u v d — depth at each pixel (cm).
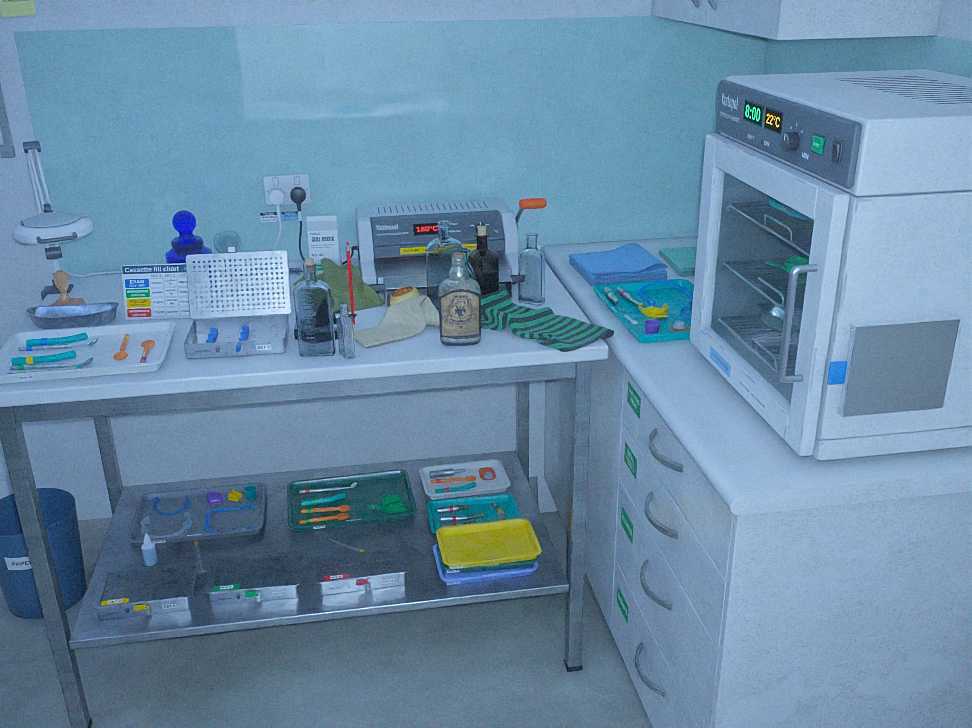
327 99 242.3
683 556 174.5
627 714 223.4
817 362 144.6
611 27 247.0
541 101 251.6
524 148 255.7
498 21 241.8
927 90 154.6
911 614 162.5
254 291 208.7
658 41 250.5
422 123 248.6
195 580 229.7
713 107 260.0
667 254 253.1
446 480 269.2
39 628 254.3
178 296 217.0
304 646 246.5
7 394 182.4
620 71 251.9
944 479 150.5
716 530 157.4
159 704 228.1
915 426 151.9
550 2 242.6
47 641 249.5
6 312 250.6
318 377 191.7
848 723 170.4
